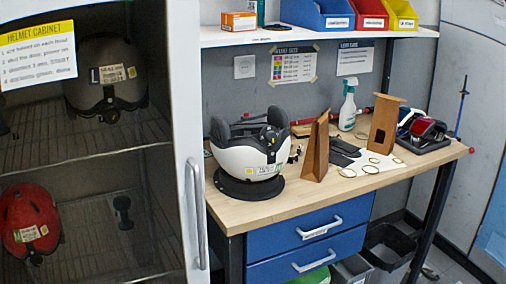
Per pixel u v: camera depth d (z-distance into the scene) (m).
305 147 1.391
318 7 1.313
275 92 1.529
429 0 1.708
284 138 1.043
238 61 1.392
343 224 1.213
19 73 0.594
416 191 2.174
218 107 1.444
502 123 1.531
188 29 0.698
